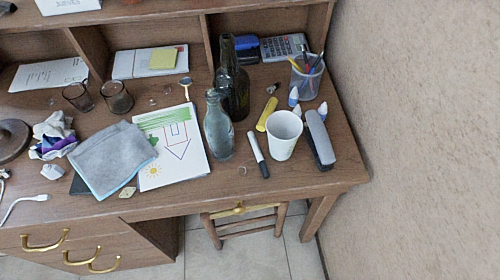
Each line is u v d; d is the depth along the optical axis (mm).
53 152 697
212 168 685
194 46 925
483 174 381
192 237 1331
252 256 1281
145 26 857
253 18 883
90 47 779
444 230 468
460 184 422
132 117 756
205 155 689
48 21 658
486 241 389
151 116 756
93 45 798
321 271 1243
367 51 647
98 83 829
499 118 348
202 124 756
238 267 1258
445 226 465
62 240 707
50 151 691
